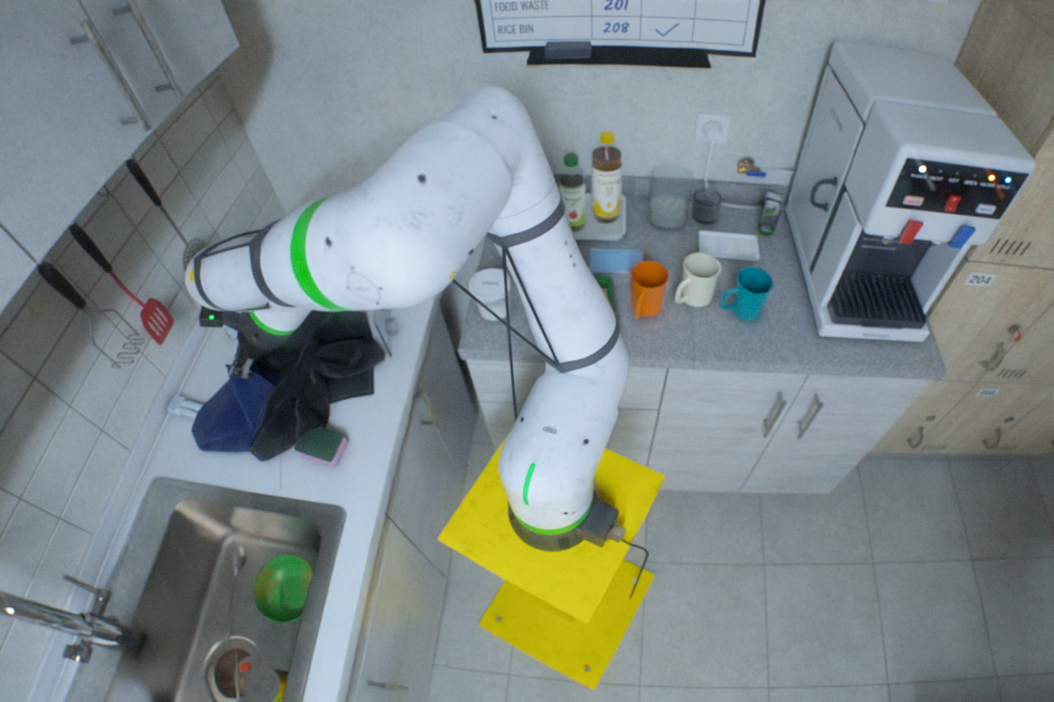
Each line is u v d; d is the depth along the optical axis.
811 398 1.235
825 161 1.075
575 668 1.530
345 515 0.986
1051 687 1.304
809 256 1.193
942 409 1.489
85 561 0.892
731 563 1.691
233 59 1.199
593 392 0.783
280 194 1.577
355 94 1.281
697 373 1.200
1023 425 1.518
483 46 1.144
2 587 0.722
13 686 0.717
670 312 1.215
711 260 1.183
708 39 1.073
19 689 0.727
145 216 1.058
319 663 0.828
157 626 0.927
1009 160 0.724
